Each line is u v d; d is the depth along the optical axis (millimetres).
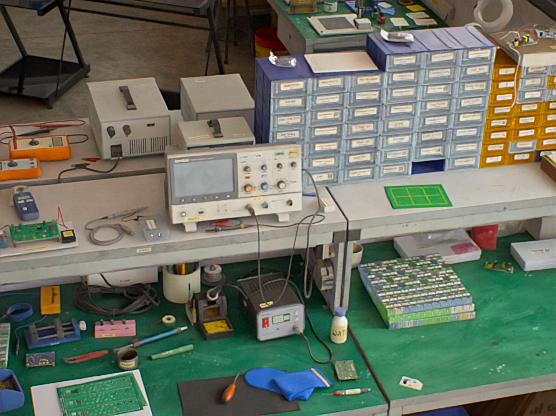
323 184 3271
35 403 2878
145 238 2979
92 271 2945
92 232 2996
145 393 2928
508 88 3287
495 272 3483
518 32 3339
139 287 3306
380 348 3120
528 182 3334
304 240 3091
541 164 3406
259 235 3037
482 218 3232
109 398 2900
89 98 3469
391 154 3273
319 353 3106
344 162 3289
